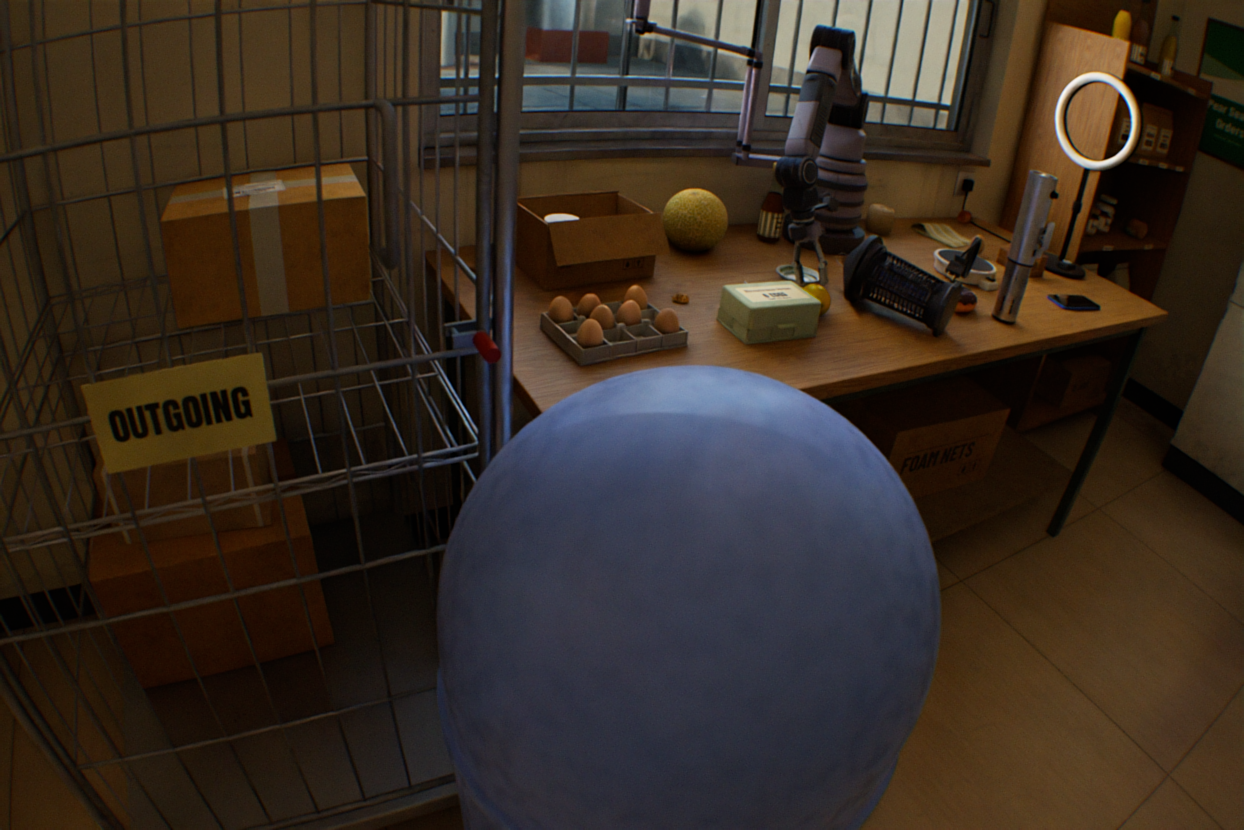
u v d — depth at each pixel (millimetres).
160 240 1266
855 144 1631
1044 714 1567
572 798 499
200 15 1052
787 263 1645
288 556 1262
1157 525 2245
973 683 1654
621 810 485
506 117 657
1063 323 1540
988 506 1908
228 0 1104
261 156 1286
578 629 479
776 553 480
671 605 467
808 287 1377
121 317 1297
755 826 489
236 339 1445
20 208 1045
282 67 1218
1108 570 2032
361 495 1788
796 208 1292
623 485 510
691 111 1791
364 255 1131
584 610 481
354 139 1357
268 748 1190
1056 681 1656
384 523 1748
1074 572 2020
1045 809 1340
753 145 1794
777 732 461
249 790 1110
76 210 1151
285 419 1590
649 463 517
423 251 1064
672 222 1581
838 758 483
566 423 584
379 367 736
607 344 1166
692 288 1460
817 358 1246
